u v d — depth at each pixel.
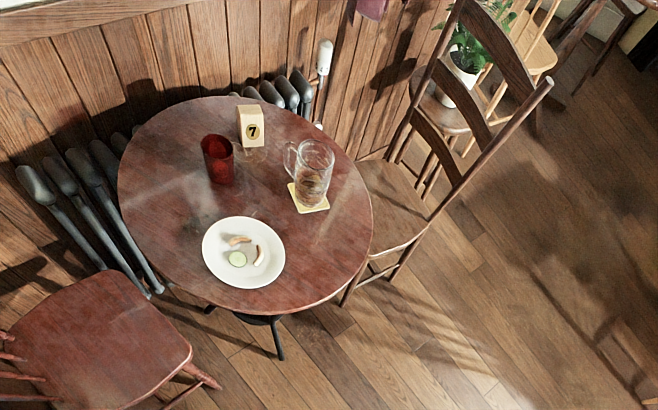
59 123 0.756
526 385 1.853
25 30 0.602
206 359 1.436
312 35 0.979
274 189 0.842
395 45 1.222
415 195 1.326
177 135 0.803
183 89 0.870
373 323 1.681
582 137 2.425
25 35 0.606
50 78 0.684
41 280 1.063
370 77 1.274
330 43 0.945
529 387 1.855
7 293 1.022
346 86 1.235
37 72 0.664
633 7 2.070
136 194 0.749
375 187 1.282
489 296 1.909
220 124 0.839
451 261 1.888
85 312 0.934
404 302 1.753
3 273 0.962
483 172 2.092
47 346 0.894
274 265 0.793
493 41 0.895
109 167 0.795
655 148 2.641
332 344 1.601
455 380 1.740
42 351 0.889
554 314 2.012
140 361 0.946
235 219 0.786
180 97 0.881
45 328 0.901
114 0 0.644
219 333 1.472
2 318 1.084
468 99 1.008
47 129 0.751
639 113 2.680
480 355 1.812
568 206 2.237
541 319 1.977
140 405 1.335
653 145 2.642
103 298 0.954
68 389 0.887
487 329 1.859
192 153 0.804
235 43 0.859
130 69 0.760
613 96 2.631
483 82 2.261
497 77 2.309
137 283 1.188
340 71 1.156
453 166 1.136
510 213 2.083
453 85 1.018
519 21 1.733
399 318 1.726
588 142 2.432
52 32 0.625
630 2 2.073
